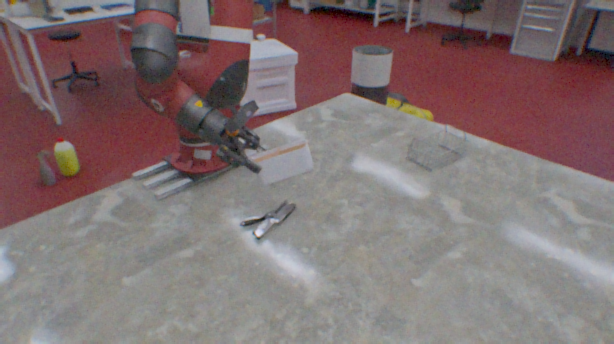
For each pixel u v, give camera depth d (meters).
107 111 4.037
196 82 1.021
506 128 3.702
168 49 0.785
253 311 0.853
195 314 0.846
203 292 0.897
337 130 1.597
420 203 1.182
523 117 3.914
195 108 0.894
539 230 1.077
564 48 5.637
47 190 2.839
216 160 1.308
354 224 1.100
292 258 0.988
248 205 1.174
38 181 2.939
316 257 0.991
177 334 0.804
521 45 5.743
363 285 0.914
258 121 3.827
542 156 3.256
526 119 3.875
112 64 5.392
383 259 0.985
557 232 1.069
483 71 5.135
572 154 3.285
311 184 1.268
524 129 3.685
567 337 0.796
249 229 1.082
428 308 0.859
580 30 5.728
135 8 0.787
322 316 0.842
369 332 0.809
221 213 1.141
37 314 0.843
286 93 3.975
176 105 0.888
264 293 0.895
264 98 3.904
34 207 2.668
